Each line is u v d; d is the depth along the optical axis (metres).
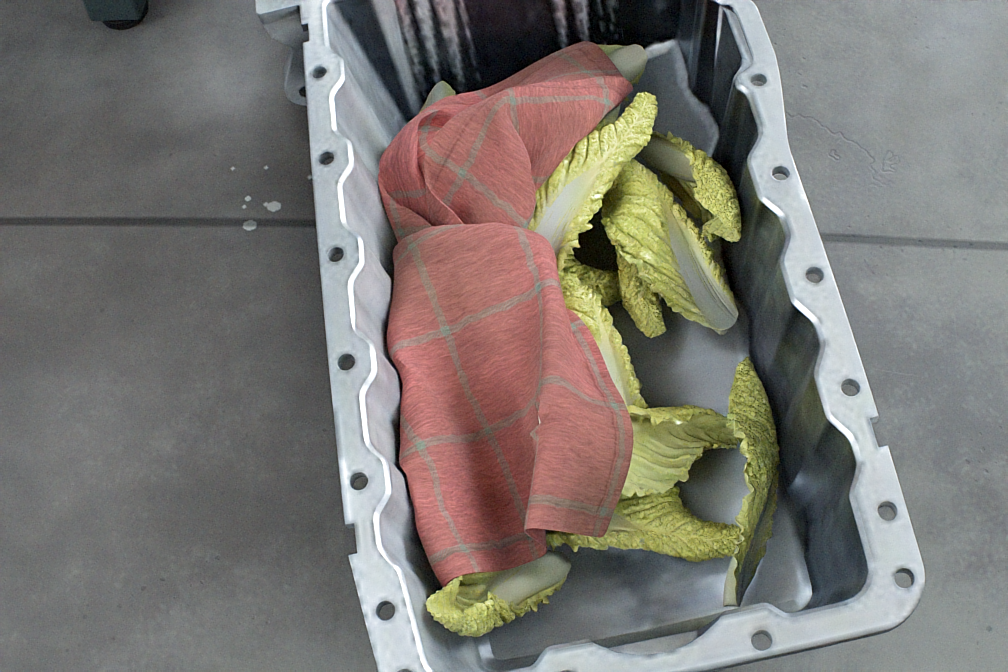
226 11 0.802
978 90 0.764
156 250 0.705
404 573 0.486
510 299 0.572
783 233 0.536
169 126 0.752
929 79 0.768
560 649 0.460
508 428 0.567
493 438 0.573
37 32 0.799
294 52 0.682
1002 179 0.727
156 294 0.690
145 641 0.588
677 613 0.570
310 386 0.659
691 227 0.610
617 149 0.603
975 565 0.602
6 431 0.646
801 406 0.527
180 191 0.726
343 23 0.658
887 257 0.698
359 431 0.516
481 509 0.554
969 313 0.678
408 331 0.577
